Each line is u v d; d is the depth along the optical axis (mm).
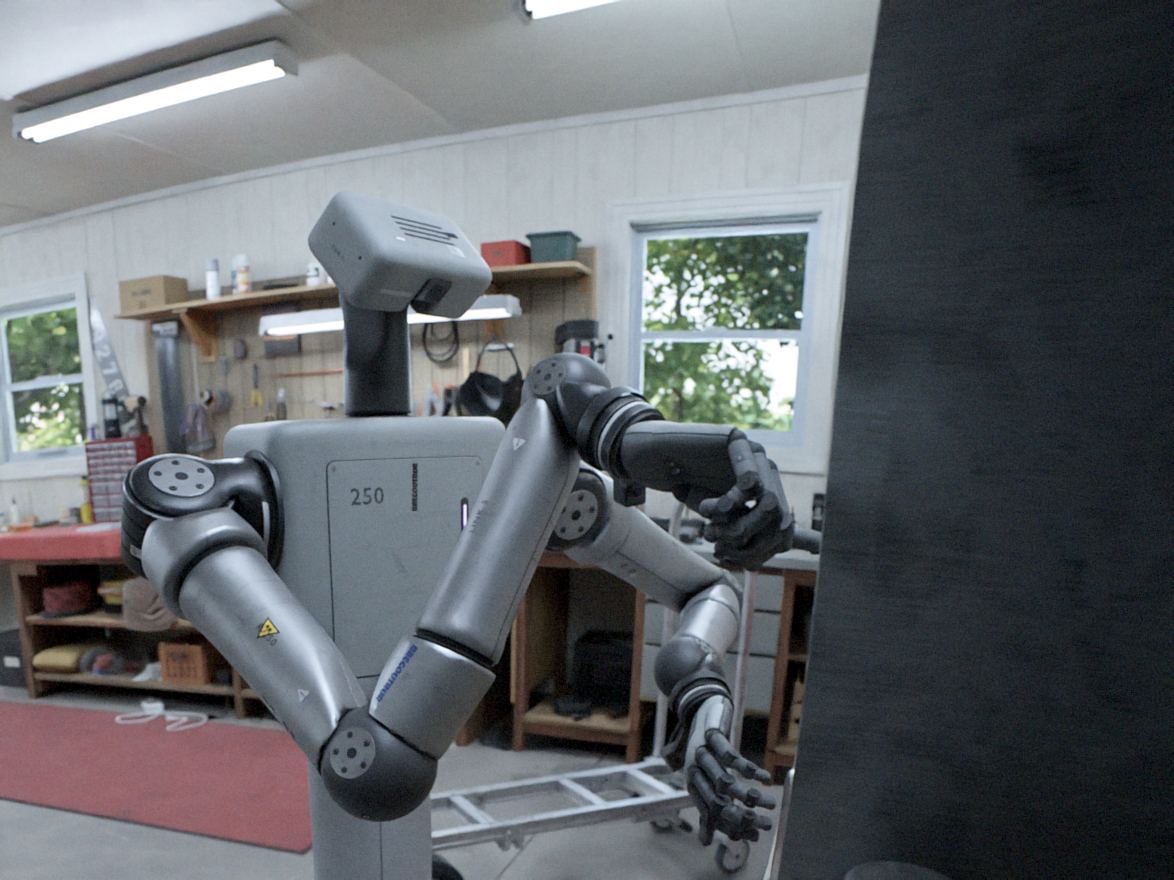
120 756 4267
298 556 932
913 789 528
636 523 1133
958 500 458
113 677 5059
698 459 631
